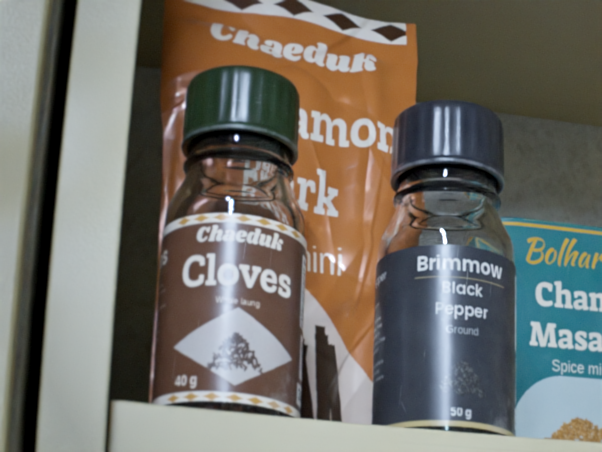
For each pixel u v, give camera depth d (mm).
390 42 579
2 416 350
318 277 525
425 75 729
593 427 591
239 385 432
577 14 671
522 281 600
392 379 462
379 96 559
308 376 508
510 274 480
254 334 438
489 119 492
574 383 594
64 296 383
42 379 375
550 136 771
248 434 398
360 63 564
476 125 488
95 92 401
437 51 706
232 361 434
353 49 570
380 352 470
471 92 745
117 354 679
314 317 517
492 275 471
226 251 443
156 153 712
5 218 364
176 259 448
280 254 451
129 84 405
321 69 555
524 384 588
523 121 770
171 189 518
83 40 405
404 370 460
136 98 717
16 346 372
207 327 436
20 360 375
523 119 770
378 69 566
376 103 556
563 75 727
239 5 557
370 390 523
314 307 518
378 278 480
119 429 389
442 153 482
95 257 388
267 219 450
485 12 671
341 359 520
